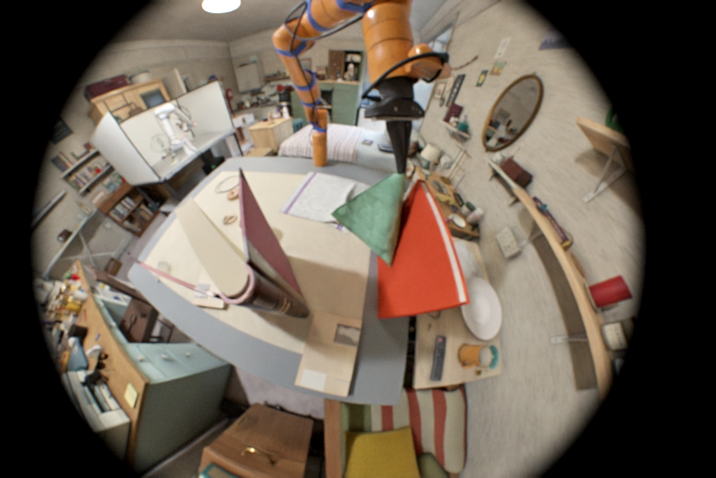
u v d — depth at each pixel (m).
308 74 0.303
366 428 0.411
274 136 1.484
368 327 0.371
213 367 0.593
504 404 0.222
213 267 0.105
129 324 0.425
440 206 0.773
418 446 0.315
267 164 0.824
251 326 0.345
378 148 1.537
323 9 0.078
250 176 0.743
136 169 0.660
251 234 0.142
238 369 0.771
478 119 0.615
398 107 0.139
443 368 0.351
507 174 0.433
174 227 0.513
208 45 1.016
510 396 0.221
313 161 0.805
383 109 0.131
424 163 1.288
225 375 0.686
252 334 0.333
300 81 0.309
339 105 2.326
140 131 0.729
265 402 0.653
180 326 0.299
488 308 0.430
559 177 0.208
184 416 0.286
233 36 1.112
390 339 0.352
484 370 0.321
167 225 0.518
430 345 0.401
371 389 0.276
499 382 0.298
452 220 0.715
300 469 0.216
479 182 0.694
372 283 0.444
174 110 0.705
